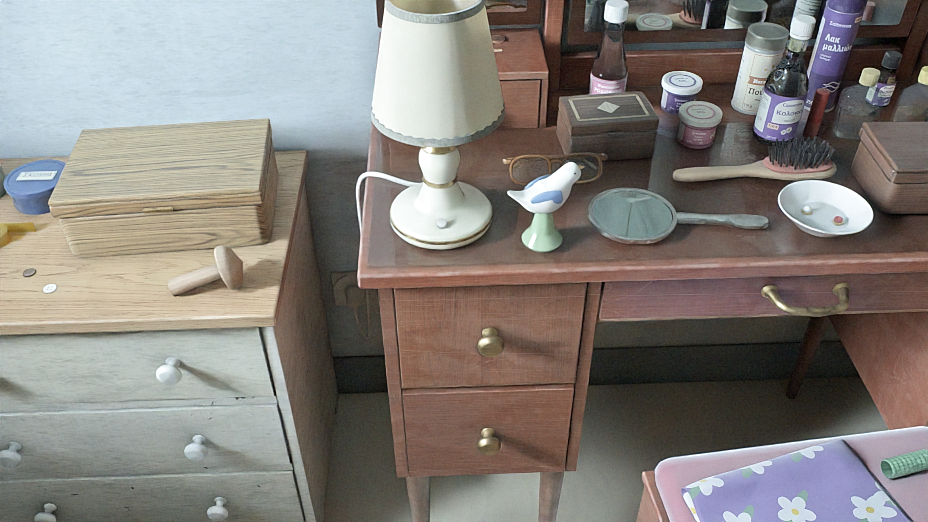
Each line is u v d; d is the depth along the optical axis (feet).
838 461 3.463
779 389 5.816
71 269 3.741
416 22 2.649
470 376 3.627
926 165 3.212
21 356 3.704
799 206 3.355
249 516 4.583
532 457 4.024
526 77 3.731
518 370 3.613
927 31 4.060
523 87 3.767
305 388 4.441
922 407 4.004
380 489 5.213
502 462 4.041
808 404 5.710
